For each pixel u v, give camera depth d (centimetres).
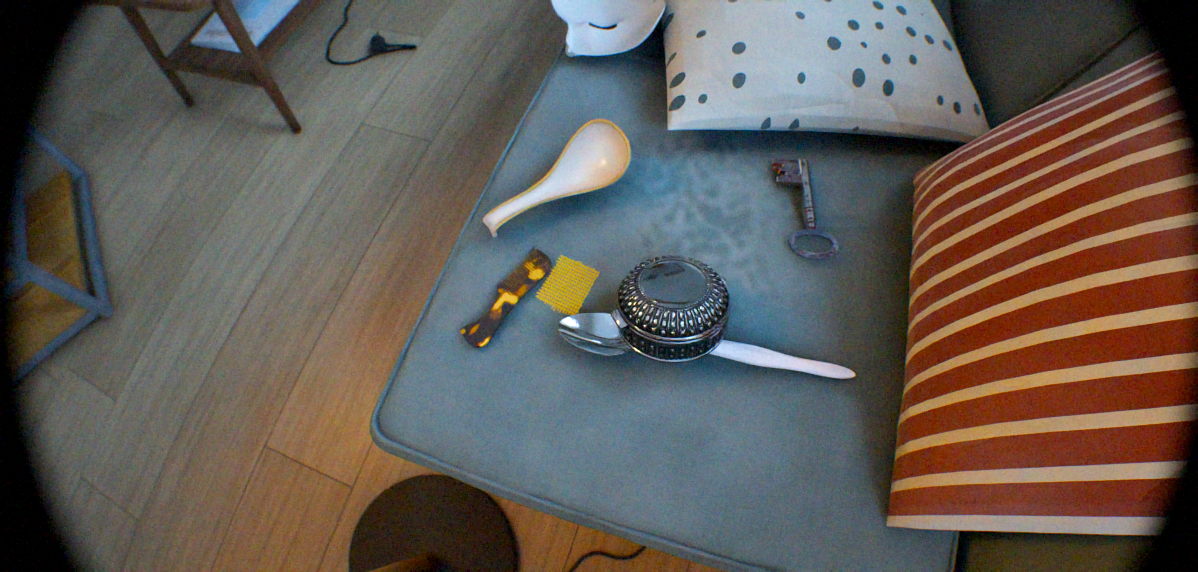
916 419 38.1
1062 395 26.4
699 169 54.6
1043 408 27.4
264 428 81.2
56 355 83.3
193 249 94.8
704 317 39.4
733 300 48.7
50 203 91.4
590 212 51.7
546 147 55.0
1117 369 23.6
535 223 50.9
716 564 40.4
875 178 55.1
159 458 77.4
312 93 112.9
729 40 50.0
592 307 47.5
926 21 51.3
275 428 81.3
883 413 44.2
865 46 49.0
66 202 91.6
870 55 49.1
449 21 124.0
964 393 33.4
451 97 112.8
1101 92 31.4
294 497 76.9
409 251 96.3
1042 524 27.9
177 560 70.6
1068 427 25.8
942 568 39.0
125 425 79.1
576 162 51.7
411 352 45.6
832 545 39.6
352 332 89.2
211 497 75.6
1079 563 30.8
